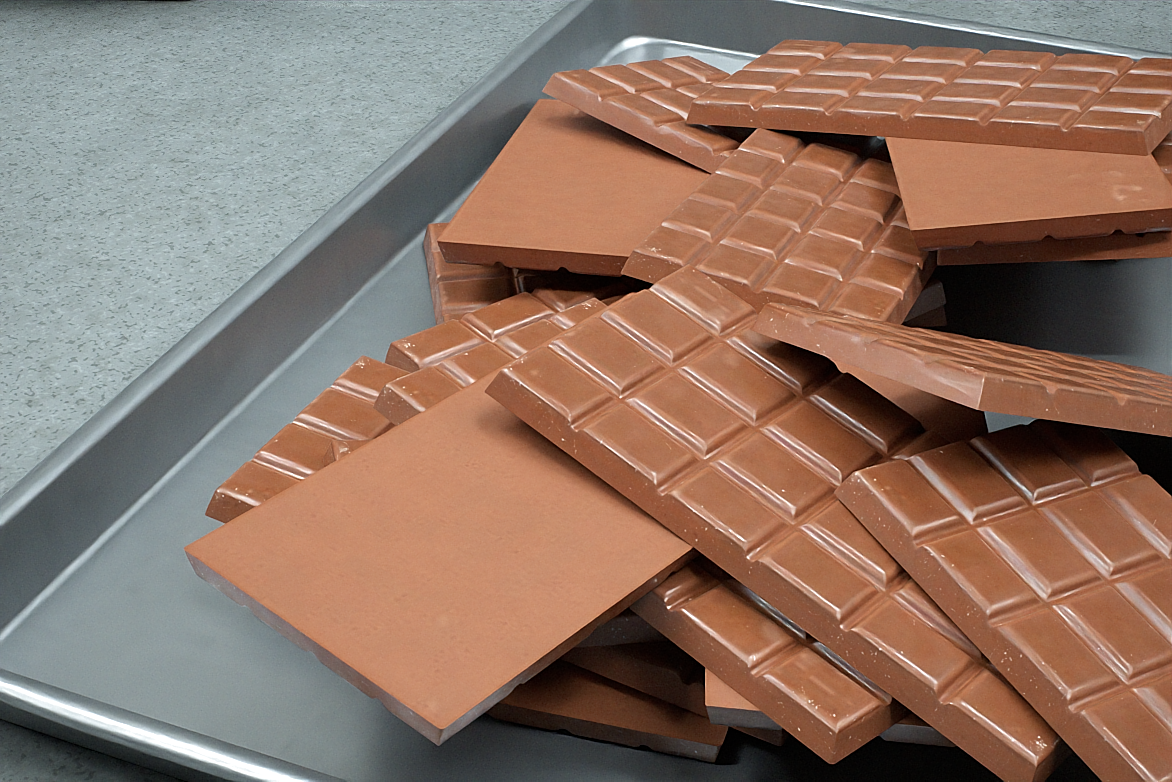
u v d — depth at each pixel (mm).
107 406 560
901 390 554
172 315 649
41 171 734
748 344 513
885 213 631
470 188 717
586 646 482
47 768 478
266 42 827
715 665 454
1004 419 595
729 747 482
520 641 433
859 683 449
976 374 454
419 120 766
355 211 656
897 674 441
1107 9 849
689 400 491
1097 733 422
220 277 669
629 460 471
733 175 639
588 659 486
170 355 581
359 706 495
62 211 708
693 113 691
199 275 670
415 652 427
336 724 489
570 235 625
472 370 526
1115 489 485
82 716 457
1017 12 847
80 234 694
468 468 480
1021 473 483
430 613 438
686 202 610
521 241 619
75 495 542
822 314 505
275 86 792
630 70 739
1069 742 427
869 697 442
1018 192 600
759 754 480
